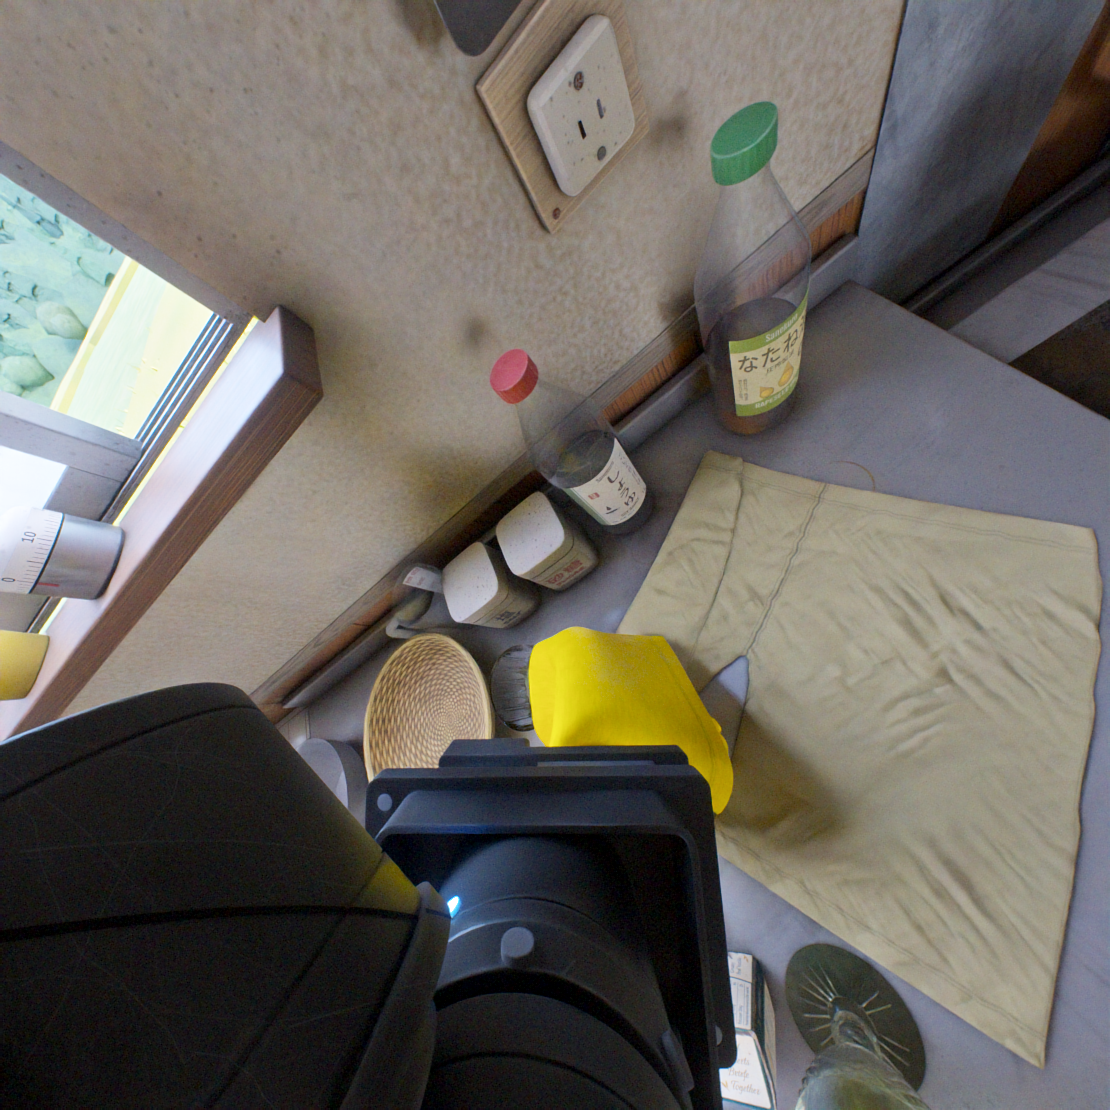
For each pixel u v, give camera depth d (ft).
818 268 1.259
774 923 1.021
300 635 1.841
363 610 1.877
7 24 0.482
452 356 1.052
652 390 1.485
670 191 0.942
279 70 0.587
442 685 1.845
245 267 0.746
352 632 2.026
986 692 0.920
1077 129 1.301
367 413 1.084
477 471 1.442
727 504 1.351
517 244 0.900
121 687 1.609
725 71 0.801
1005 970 0.805
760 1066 0.780
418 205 0.775
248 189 0.669
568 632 1.049
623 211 0.935
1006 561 0.963
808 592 1.161
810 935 0.979
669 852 0.350
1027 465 0.993
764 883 1.040
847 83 0.910
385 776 0.381
